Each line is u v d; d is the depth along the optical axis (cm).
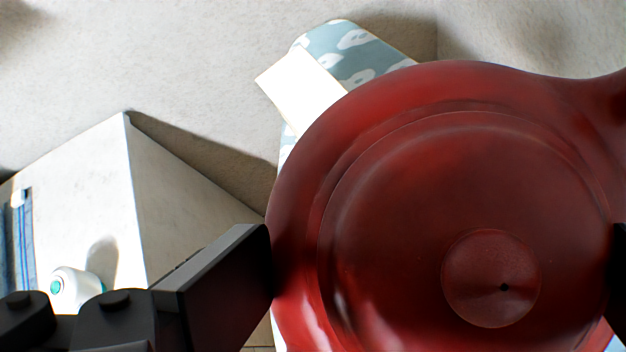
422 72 10.1
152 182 75.0
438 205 7.3
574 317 6.7
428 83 9.8
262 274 9.7
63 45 58.3
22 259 66.8
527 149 7.2
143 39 63.3
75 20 55.6
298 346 9.9
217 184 109.7
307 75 38.0
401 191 7.5
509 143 7.3
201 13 63.0
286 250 10.0
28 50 55.9
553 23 43.5
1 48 53.0
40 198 70.8
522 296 5.8
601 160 8.8
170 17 61.6
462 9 67.9
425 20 81.4
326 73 37.5
